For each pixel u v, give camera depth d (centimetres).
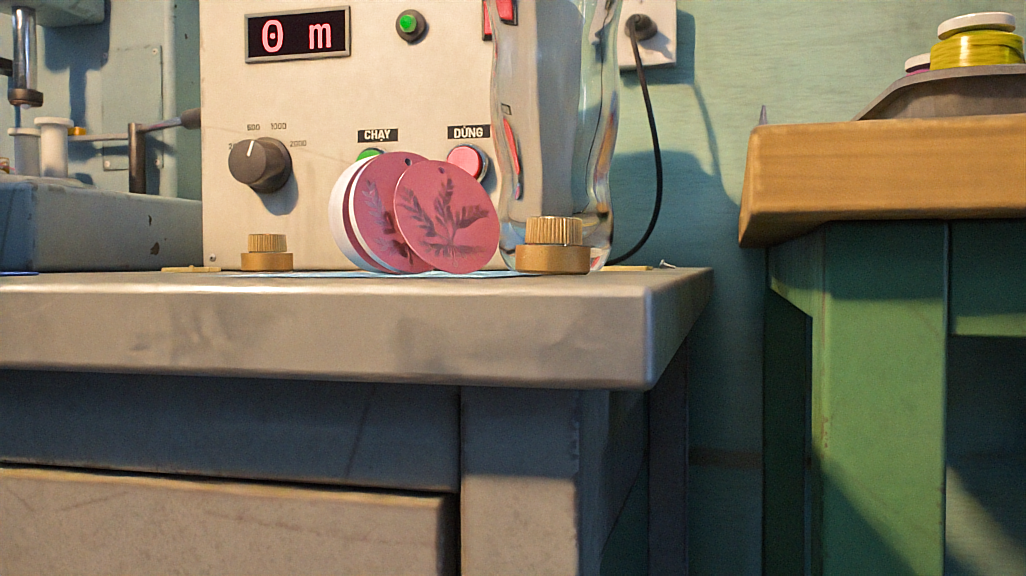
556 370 23.4
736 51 89.5
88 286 27.3
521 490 26.4
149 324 26.7
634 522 93.9
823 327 28.9
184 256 67.0
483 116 55.3
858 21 86.4
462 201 35.4
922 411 28.0
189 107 85.0
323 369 25.2
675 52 87.5
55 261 54.2
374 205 33.3
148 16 82.7
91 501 30.7
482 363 24.0
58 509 31.1
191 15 85.2
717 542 91.6
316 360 25.3
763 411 83.6
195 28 85.9
